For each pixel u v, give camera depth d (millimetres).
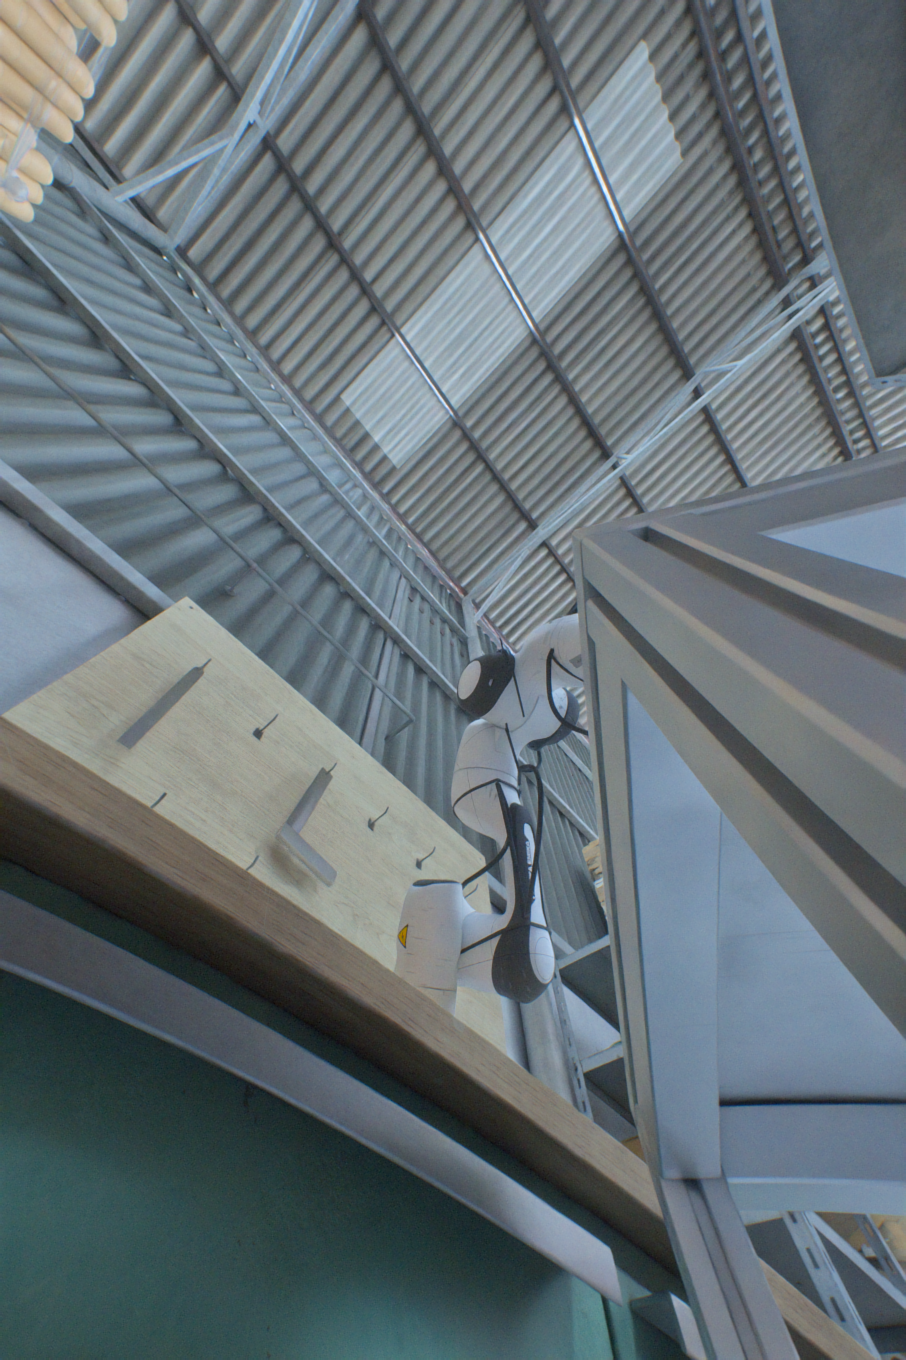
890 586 104
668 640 123
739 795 103
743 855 269
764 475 5637
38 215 2571
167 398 2317
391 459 4853
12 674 993
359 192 4253
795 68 1476
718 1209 336
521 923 668
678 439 5331
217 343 3777
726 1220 332
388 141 4225
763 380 5341
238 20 3909
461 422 4798
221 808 1042
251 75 3999
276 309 4378
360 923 1157
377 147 4221
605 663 197
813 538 156
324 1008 346
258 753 1228
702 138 4622
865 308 1690
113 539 1500
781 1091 370
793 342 5263
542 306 4737
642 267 4721
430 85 4191
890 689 76
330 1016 350
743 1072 361
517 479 5133
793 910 288
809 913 88
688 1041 281
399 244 4404
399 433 4799
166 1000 249
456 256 4493
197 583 1654
